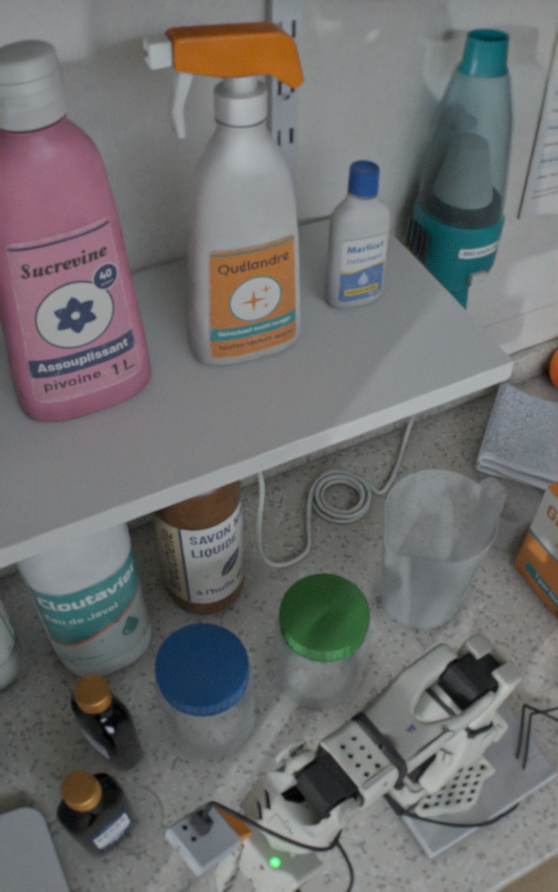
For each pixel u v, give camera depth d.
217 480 0.581
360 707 0.833
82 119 0.605
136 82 0.602
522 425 1.047
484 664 0.596
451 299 0.697
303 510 0.996
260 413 0.609
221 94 0.485
